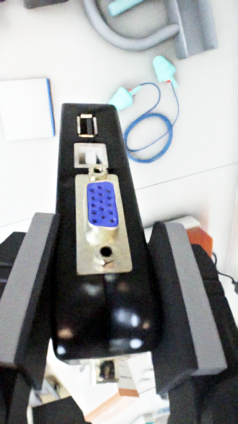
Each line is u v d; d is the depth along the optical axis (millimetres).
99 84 334
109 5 272
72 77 319
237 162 473
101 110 90
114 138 80
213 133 424
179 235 56
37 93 310
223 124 421
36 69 302
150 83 351
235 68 377
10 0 252
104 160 73
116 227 51
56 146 357
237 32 348
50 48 294
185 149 423
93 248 54
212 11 322
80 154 79
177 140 410
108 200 56
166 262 51
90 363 60
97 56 315
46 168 368
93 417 514
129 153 396
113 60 323
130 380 559
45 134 337
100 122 85
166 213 478
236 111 416
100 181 59
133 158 391
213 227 537
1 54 281
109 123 85
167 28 299
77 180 66
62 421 2018
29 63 296
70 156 72
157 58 319
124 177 69
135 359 712
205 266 55
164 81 357
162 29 300
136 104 362
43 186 380
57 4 270
